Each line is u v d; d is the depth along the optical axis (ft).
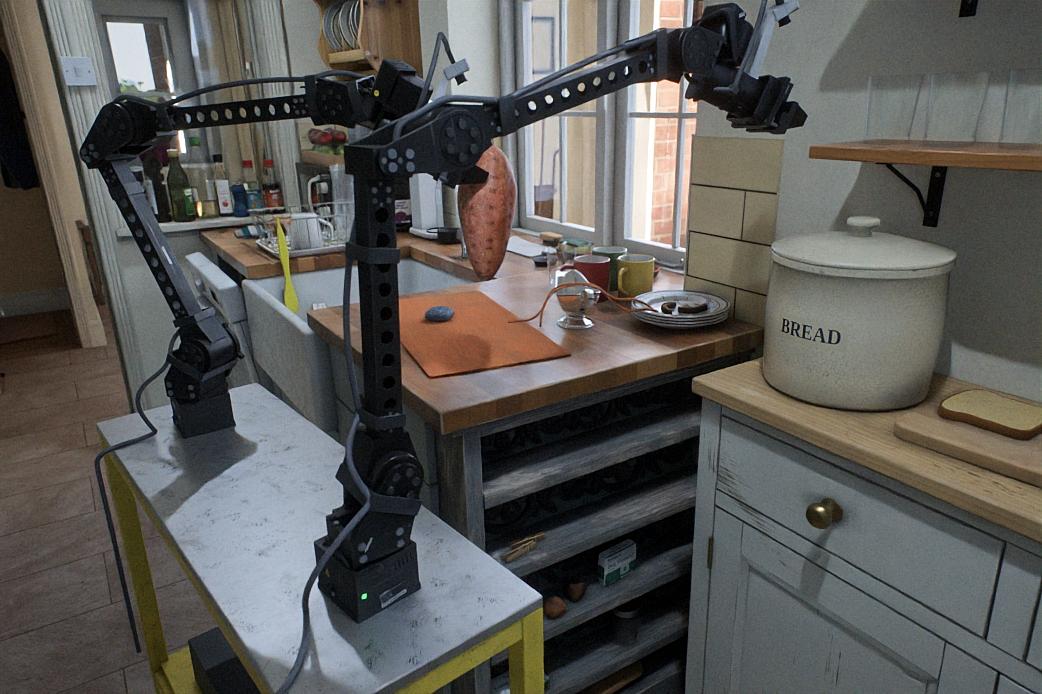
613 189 7.032
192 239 8.947
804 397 3.582
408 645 2.682
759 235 4.754
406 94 3.351
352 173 2.553
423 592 2.962
